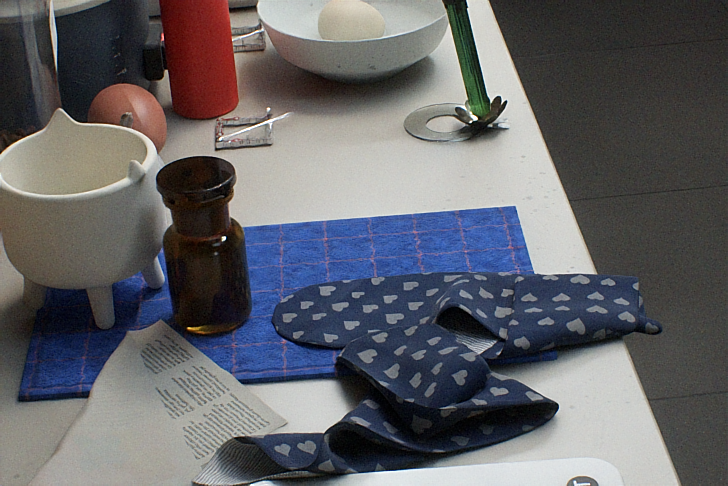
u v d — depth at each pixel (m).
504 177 1.367
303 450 1.057
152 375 1.155
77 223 1.151
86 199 1.144
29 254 1.171
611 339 1.168
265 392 1.139
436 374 1.104
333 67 1.483
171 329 1.199
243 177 1.393
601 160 3.239
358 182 1.374
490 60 1.552
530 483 1.015
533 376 1.137
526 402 1.083
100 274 1.173
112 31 1.446
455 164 1.390
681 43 3.654
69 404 1.141
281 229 1.311
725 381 2.625
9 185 1.162
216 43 1.456
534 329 1.149
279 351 1.172
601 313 1.165
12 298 1.257
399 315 1.196
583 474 1.019
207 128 1.470
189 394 1.138
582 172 3.204
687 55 3.603
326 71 1.489
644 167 3.206
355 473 1.033
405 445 1.055
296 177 1.387
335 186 1.371
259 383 1.148
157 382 1.148
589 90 3.491
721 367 2.656
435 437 1.083
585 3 3.861
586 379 1.130
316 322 1.189
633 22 3.759
